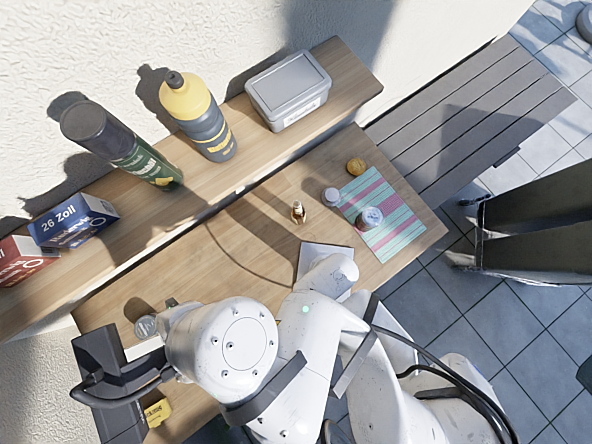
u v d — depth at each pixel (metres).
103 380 0.228
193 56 0.383
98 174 0.459
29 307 0.415
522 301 1.586
